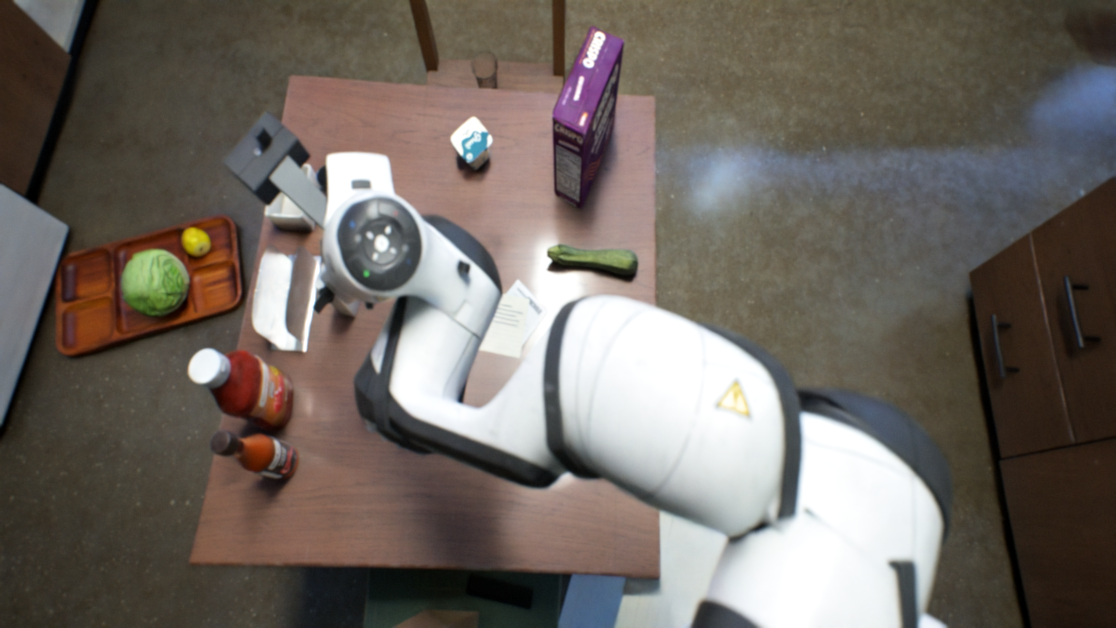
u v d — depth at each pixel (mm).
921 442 374
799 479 343
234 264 1860
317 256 1067
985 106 2042
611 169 1124
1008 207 1936
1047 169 1973
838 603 323
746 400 332
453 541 933
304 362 1016
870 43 2118
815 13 2157
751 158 1992
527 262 1069
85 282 1854
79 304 1818
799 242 1904
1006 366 1606
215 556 930
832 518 346
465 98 1169
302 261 1006
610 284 1057
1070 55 2094
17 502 1684
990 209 1935
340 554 929
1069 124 2019
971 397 1764
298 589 1614
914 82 2071
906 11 2154
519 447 428
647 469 354
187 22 2134
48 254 1800
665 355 360
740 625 328
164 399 1760
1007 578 1629
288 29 2133
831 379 1777
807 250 1896
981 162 1982
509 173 1122
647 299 1049
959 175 1970
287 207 1093
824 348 1804
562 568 922
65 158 1979
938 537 368
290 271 1059
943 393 1767
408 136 1144
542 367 418
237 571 1628
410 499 951
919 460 367
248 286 1859
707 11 2164
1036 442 1505
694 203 1945
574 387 390
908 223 1922
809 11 2160
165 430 1735
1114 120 2022
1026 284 1554
